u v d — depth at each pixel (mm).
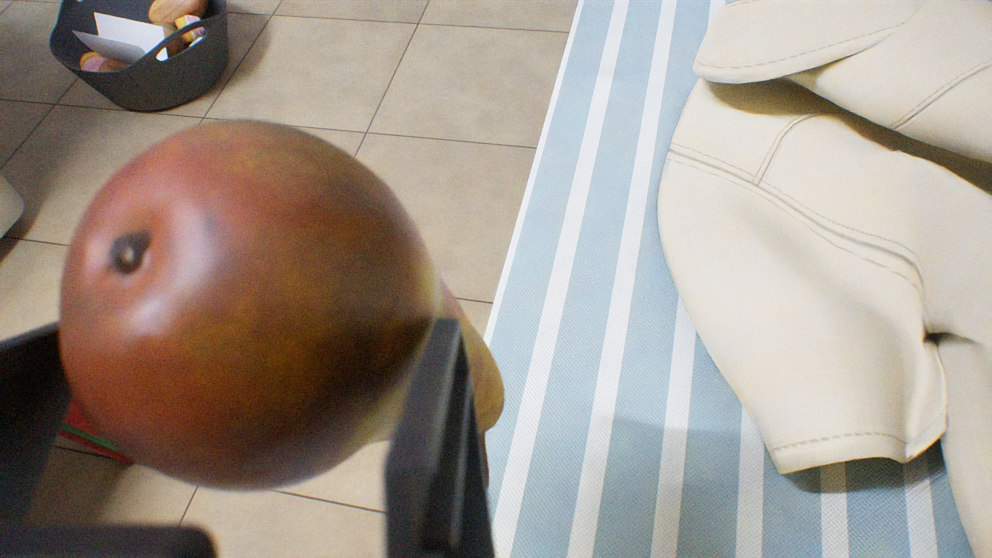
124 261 118
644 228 359
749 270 294
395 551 75
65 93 1849
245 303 114
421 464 74
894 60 314
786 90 379
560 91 426
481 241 1441
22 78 1904
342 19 1932
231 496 1174
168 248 116
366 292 124
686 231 329
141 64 1606
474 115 1661
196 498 1177
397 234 133
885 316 299
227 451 122
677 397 304
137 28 1651
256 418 119
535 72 1732
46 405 134
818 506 273
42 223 1580
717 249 310
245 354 115
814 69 340
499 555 273
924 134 304
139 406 116
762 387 266
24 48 1986
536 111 1651
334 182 129
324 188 126
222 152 124
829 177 338
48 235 1557
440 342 125
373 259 126
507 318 335
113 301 117
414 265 135
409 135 1641
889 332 283
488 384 189
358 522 1130
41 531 72
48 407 135
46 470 1231
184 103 1782
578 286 342
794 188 347
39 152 1722
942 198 275
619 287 339
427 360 113
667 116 404
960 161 333
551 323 331
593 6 471
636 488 283
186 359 113
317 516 1142
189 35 1784
